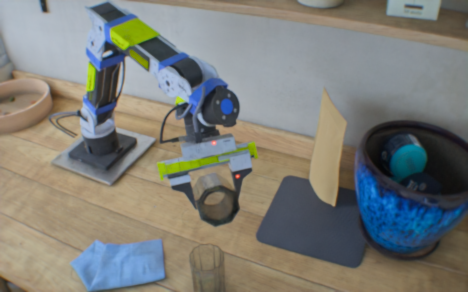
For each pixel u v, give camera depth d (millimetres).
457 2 799
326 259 885
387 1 778
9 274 873
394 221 770
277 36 1025
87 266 885
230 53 1111
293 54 1033
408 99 964
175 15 1119
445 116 944
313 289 830
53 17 1319
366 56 954
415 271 849
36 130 1323
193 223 987
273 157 1176
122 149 1181
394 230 789
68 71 1429
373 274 850
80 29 1296
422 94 941
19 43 1465
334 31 955
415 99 956
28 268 886
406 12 762
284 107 1131
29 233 970
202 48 1140
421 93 941
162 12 1131
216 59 1141
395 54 920
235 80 1152
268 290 833
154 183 1104
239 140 1234
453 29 718
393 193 737
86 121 1103
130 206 1038
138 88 1327
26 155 1218
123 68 988
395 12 768
